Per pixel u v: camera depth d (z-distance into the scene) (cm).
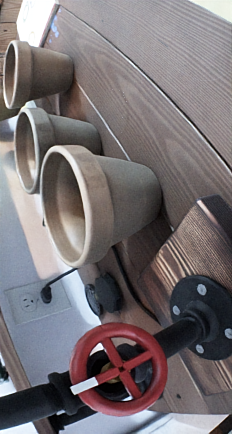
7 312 44.3
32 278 49.8
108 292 37.7
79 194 29.7
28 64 31.1
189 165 22.8
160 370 11.3
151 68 23.7
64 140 30.4
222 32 15.7
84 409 30.1
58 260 54.0
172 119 23.2
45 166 26.3
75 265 23.3
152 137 26.1
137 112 27.2
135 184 23.8
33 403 11.7
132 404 9.9
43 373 40.0
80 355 10.9
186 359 22.3
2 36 70.5
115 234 22.9
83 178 19.6
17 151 36.7
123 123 29.7
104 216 20.3
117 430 37.0
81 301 50.6
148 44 23.0
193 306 19.5
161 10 20.0
